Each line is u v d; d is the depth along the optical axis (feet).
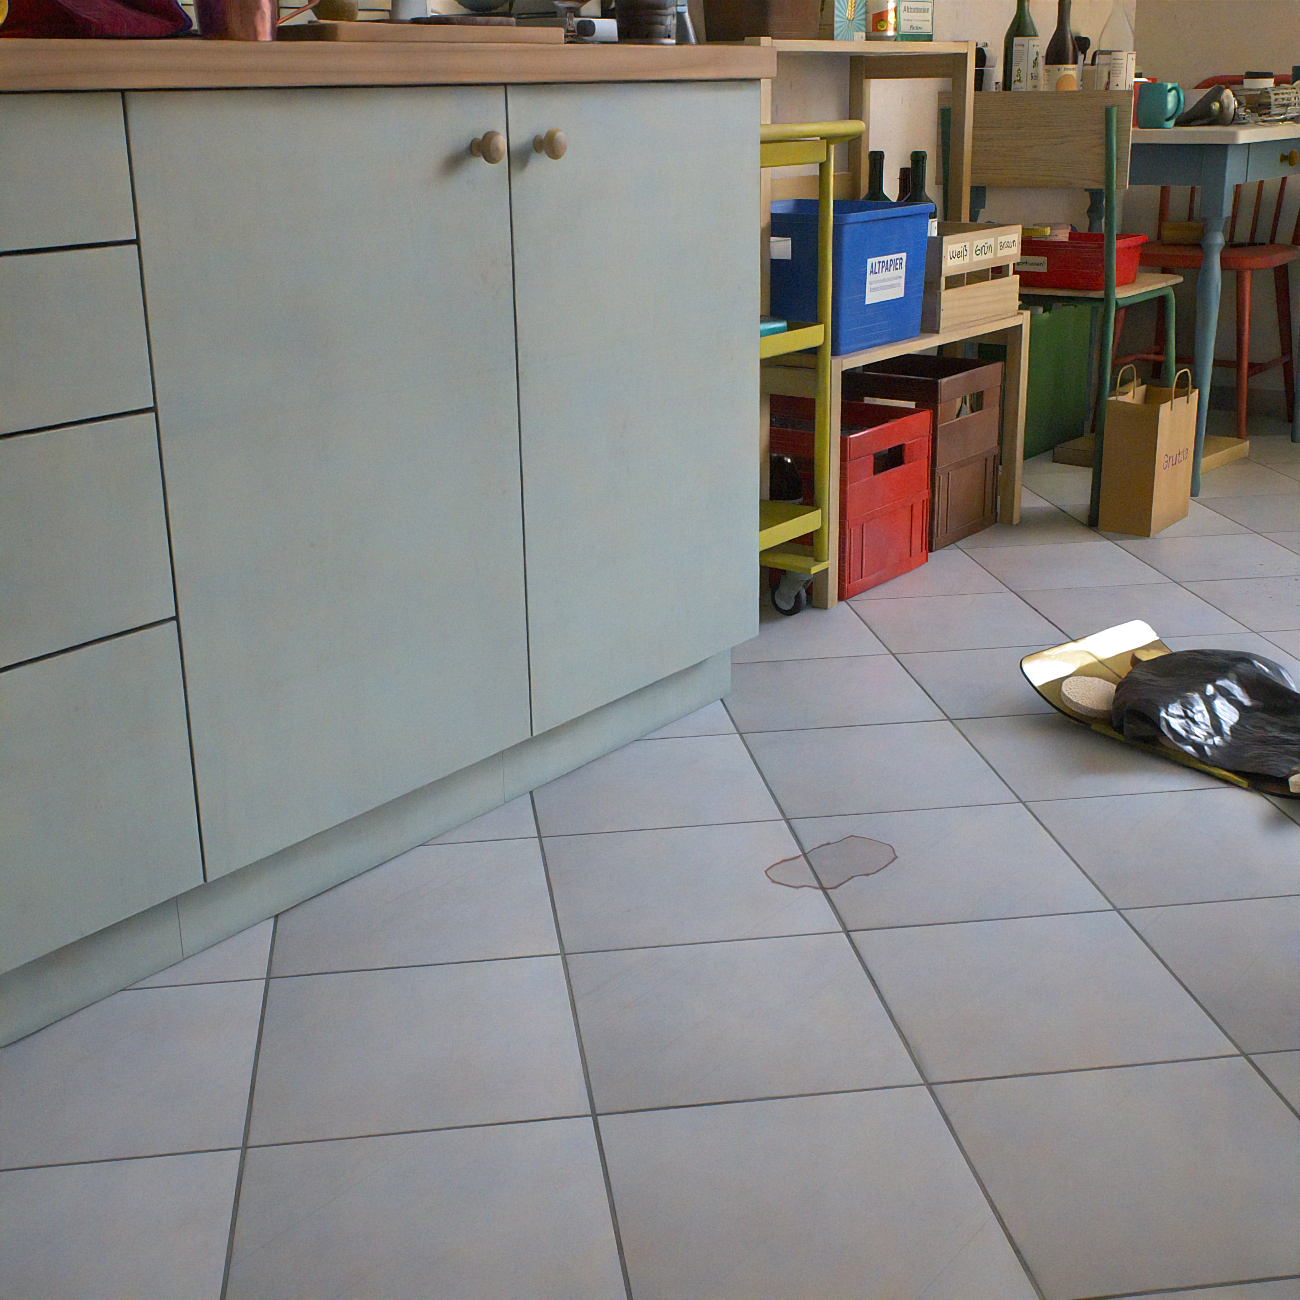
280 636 5.808
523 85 6.285
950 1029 5.431
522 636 6.819
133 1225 4.559
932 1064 5.240
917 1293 4.253
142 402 5.207
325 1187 4.702
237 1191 4.698
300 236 5.581
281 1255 4.431
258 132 5.377
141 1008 5.637
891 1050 5.319
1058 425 13.828
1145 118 11.729
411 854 6.732
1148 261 13.716
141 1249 4.464
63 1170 4.796
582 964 5.870
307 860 6.320
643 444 7.231
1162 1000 5.580
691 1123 4.963
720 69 7.072
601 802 7.192
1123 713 7.611
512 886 6.448
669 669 7.668
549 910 6.256
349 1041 5.420
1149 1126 4.914
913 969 5.801
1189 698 7.604
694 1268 4.356
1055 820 6.940
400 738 6.362
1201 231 14.239
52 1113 5.066
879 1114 4.991
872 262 9.584
